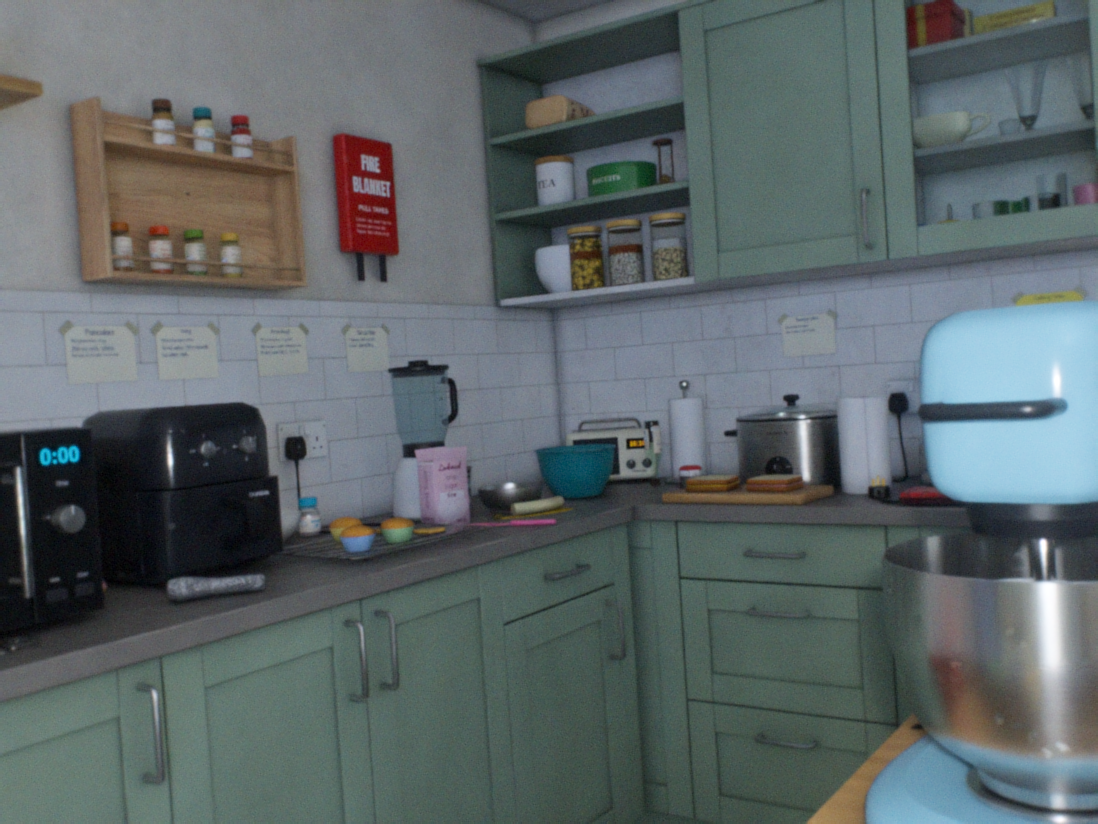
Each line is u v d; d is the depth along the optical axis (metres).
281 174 2.447
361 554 1.966
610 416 3.323
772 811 2.468
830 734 2.380
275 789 1.696
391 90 2.843
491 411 3.131
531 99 3.344
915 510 2.229
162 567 1.820
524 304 3.167
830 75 2.569
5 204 1.966
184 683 1.558
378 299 2.768
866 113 2.519
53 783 1.396
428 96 2.966
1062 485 0.623
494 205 3.163
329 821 1.787
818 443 2.653
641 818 2.742
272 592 1.739
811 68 2.594
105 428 1.894
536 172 3.112
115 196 2.140
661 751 2.631
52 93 2.051
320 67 2.633
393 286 2.817
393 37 2.858
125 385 2.146
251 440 1.947
